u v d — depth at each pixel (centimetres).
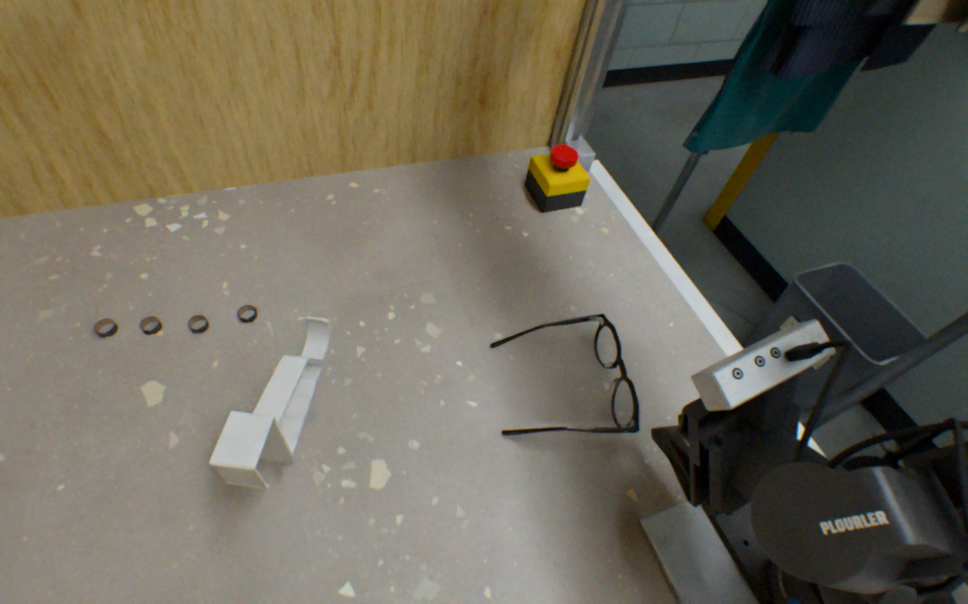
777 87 125.7
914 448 29.7
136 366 53.5
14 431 48.1
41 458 46.9
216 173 69.1
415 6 61.0
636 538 48.3
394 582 43.9
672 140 238.0
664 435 44.6
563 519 48.6
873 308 142.6
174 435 49.5
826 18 98.1
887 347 141.0
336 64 63.2
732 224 190.3
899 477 24.7
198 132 63.9
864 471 24.6
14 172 60.1
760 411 33.2
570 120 78.2
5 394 50.2
